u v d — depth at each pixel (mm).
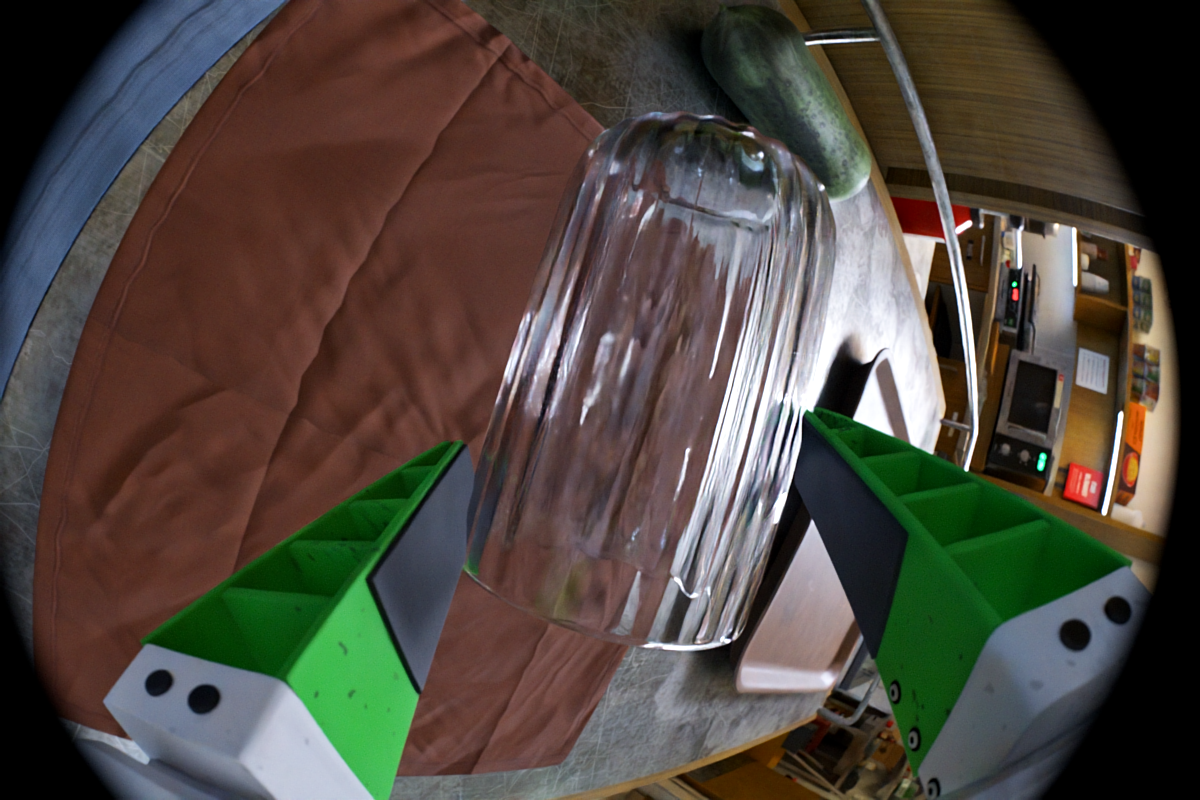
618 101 204
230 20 99
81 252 94
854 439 93
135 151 97
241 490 145
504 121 174
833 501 87
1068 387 1838
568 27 178
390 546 75
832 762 3920
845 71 323
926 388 650
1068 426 1795
